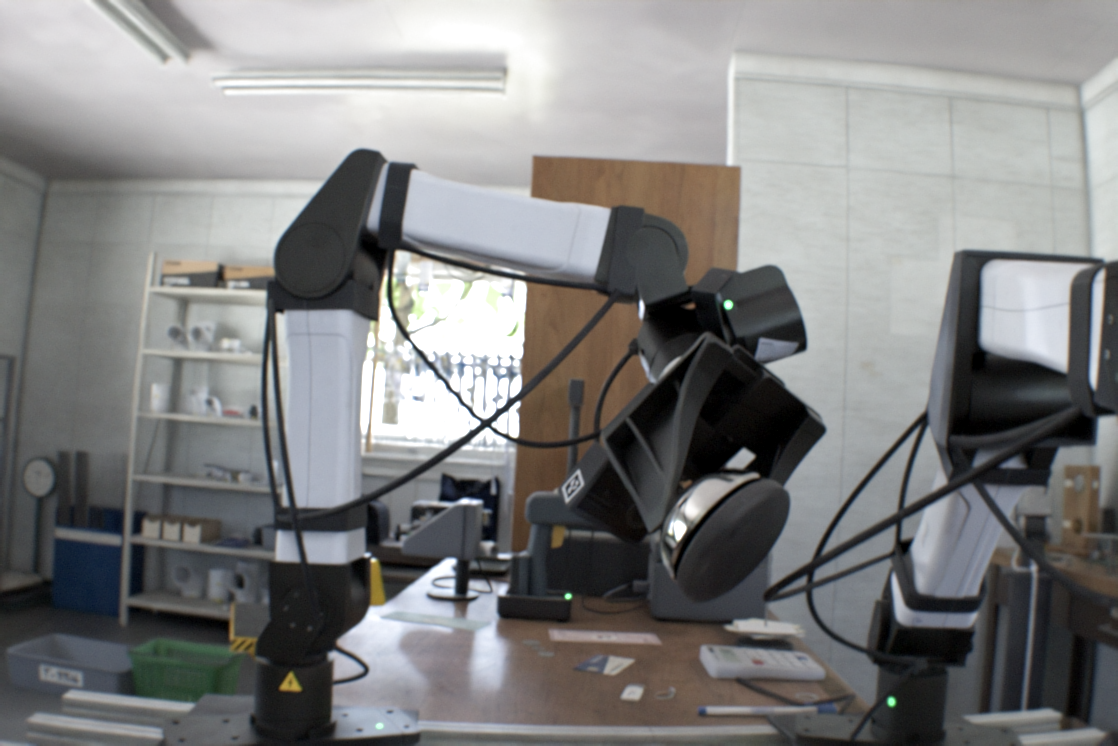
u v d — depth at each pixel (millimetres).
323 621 624
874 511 2953
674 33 3029
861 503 2958
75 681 3187
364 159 653
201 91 3764
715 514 467
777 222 3070
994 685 2866
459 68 3447
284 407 5038
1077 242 3009
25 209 5059
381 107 3924
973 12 2633
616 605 1495
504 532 4906
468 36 3155
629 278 632
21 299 5095
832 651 2911
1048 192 3033
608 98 3685
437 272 5101
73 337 5150
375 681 931
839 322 3025
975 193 3046
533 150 4437
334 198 652
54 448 5085
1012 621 2249
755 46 3075
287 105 3929
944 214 3044
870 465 2970
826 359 3014
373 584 3407
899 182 3064
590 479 601
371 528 4361
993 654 2805
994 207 3038
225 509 4995
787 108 3108
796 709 880
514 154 4518
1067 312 385
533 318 2072
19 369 5113
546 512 1349
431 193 666
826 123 3095
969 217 3039
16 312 5051
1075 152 3040
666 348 626
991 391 509
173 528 4601
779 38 2992
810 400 3003
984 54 2917
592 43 3159
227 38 3209
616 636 1244
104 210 5220
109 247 5196
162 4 2915
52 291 5188
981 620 2893
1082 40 2698
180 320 5124
